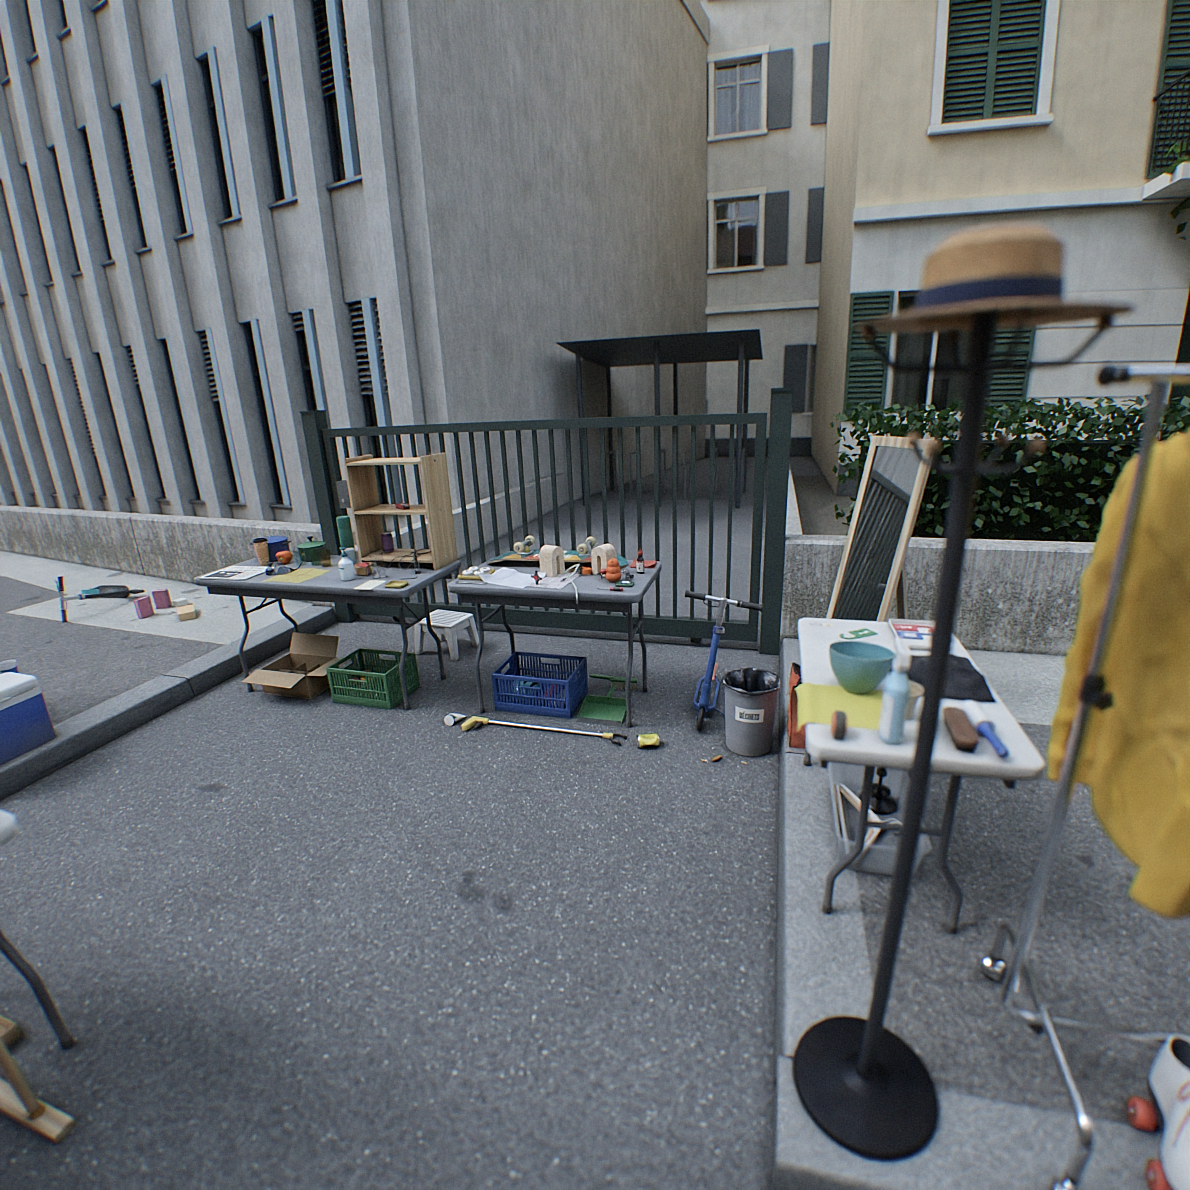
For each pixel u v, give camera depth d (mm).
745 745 2712
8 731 2644
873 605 2645
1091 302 622
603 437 3714
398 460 3214
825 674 1860
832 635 2157
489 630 4399
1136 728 965
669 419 3551
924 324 862
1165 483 922
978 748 1433
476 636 4096
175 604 4863
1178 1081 1052
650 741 2811
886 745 1468
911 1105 1195
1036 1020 1197
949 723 1480
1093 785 1137
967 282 715
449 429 3970
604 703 3263
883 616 2566
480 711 3216
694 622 3904
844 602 2837
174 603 4864
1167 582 910
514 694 3181
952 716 1509
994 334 777
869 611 2667
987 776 1386
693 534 3744
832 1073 1267
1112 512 1099
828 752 1480
